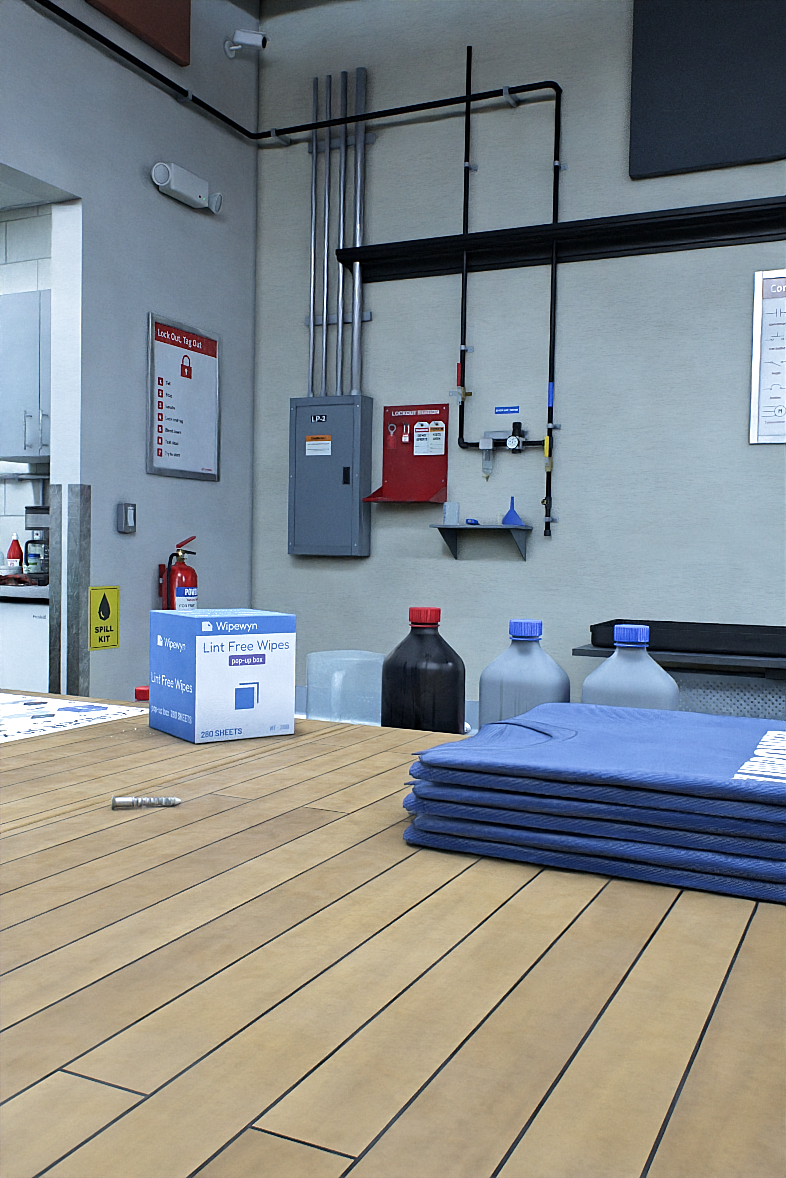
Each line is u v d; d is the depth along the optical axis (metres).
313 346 4.917
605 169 4.350
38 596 4.267
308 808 0.796
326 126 4.767
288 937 0.533
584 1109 0.374
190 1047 0.414
